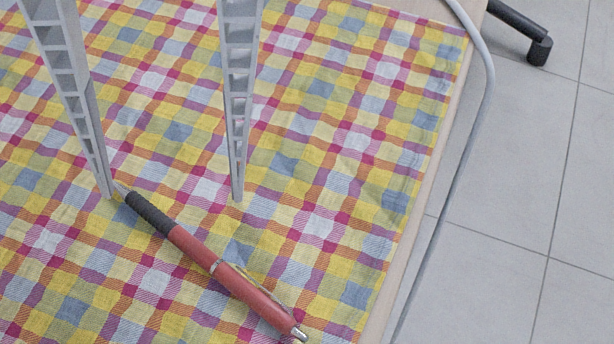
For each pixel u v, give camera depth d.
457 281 1.239
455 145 1.394
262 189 0.429
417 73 0.475
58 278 0.403
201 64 0.484
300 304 0.390
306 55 0.485
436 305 1.217
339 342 0.377
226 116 0.340
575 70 1.495
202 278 0.400
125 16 0.512
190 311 0.389
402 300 1.225
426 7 0.510
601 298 1.209
